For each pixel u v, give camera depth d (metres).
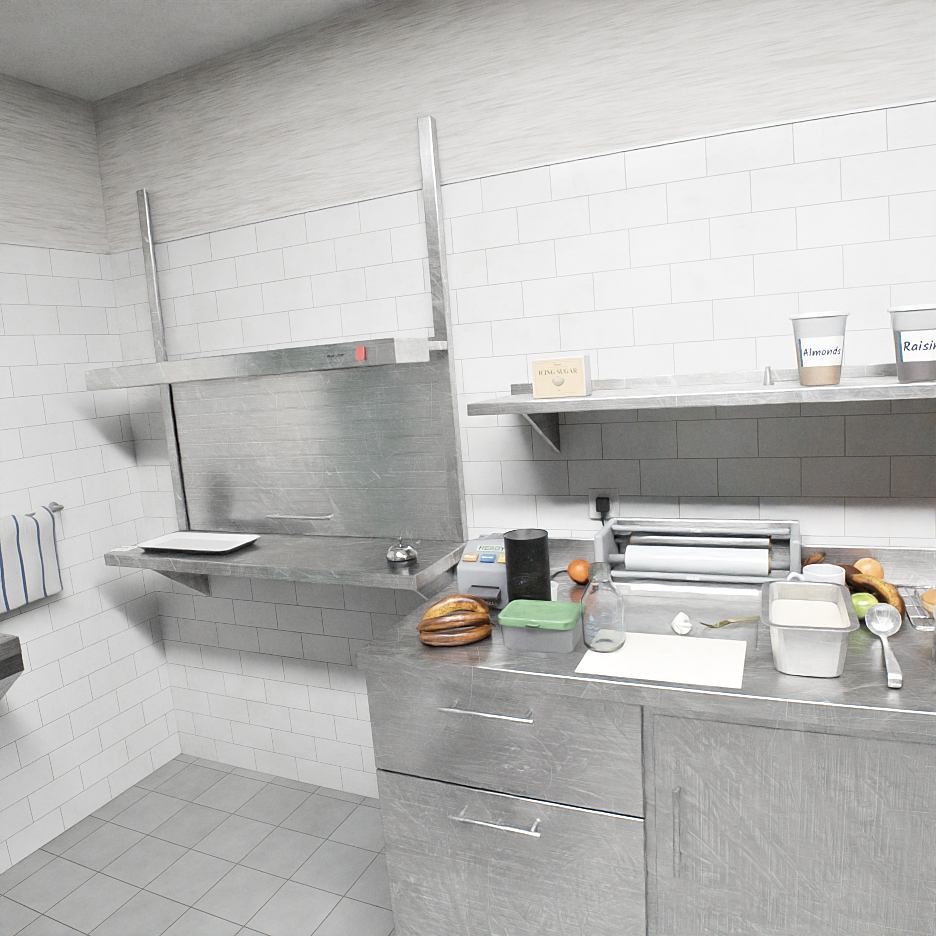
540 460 1.998
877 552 1.664
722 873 1.264
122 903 1.992
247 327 2.344
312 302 2.223
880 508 1.662
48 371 2.335
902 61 1.495
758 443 1.754
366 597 2.323
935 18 1.455
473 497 2.103
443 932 1.556
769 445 1.744
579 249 1.857
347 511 2.266
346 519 2.273
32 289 2.280
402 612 2.275
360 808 2.401
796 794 1.187
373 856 2.149
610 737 1.310
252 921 1.903
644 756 1.310
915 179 1.523
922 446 1.605
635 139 1.756
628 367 1.856
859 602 1.413
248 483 2.414
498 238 1.942
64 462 2.388
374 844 2.206
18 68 2.145
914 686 1.145
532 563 1.544
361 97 2.044
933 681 1.154
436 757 1.481
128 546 2.372
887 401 1.620
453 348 2.048
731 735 1.217
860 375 1.625
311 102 2.114
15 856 2.180
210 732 2.745
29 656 2.256
